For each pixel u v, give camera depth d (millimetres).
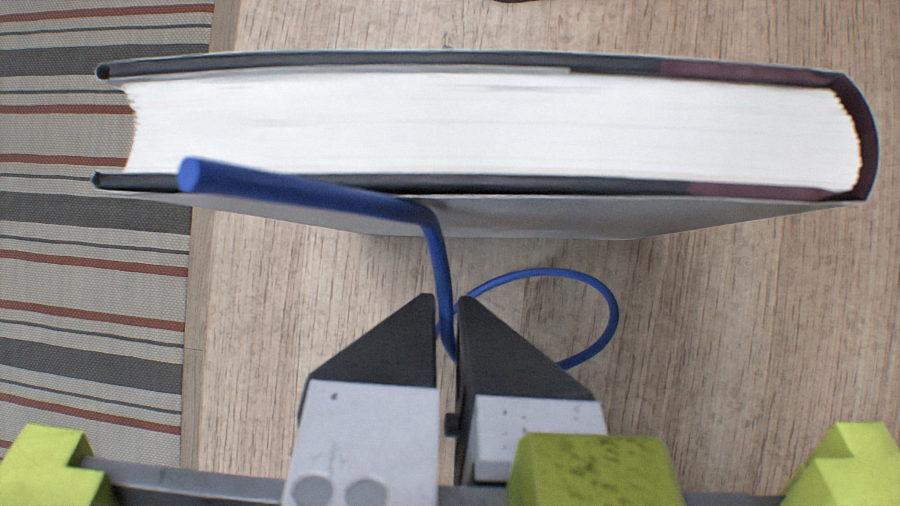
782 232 309
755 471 310
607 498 79
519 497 84
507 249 322
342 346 331
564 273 301
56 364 1333
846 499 87
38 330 1337
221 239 337
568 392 123
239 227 336
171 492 98
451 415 139
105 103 1316
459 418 135
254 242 335
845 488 89
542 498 79
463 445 121
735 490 311
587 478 82
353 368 124
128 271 1312
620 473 83
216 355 338
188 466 1307
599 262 318
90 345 1323
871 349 304
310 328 332
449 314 161
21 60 1340
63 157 1327
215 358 338
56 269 1330
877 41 302
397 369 126
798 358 308
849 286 305
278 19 333
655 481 82
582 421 104
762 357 310
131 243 1311
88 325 1323
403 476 90
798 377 308
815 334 307
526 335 322
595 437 88
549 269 308
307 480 88
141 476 100
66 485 92
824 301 307
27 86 1338
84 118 1322
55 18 1330
